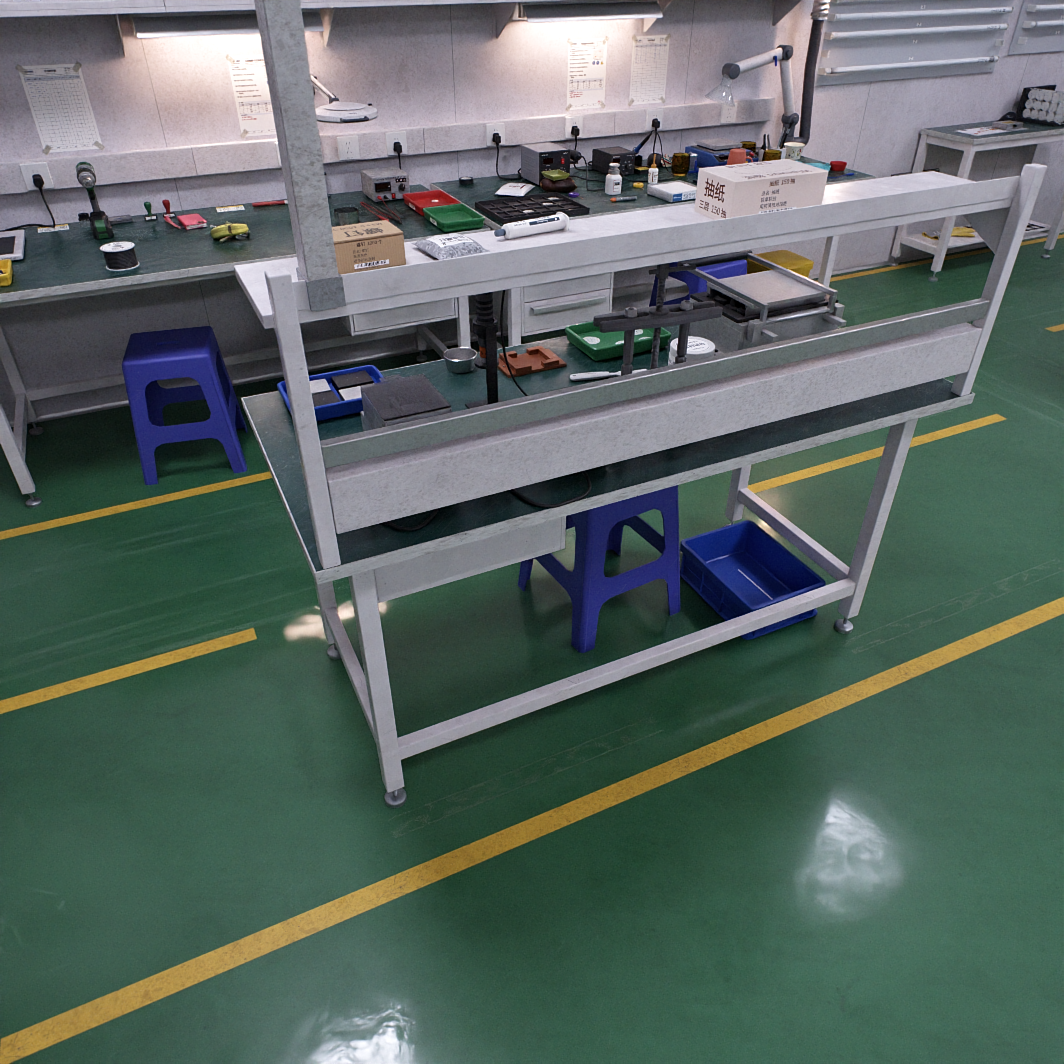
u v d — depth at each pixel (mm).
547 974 1534
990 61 4415
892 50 4161
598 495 1504
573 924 1613
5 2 2486
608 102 3674
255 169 3165
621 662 1950
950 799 1846
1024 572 2513
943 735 1996
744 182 1406
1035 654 2223
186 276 2582
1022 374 3671
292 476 1561
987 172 4916
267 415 1765
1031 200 1590
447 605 2395
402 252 1262
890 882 1683
